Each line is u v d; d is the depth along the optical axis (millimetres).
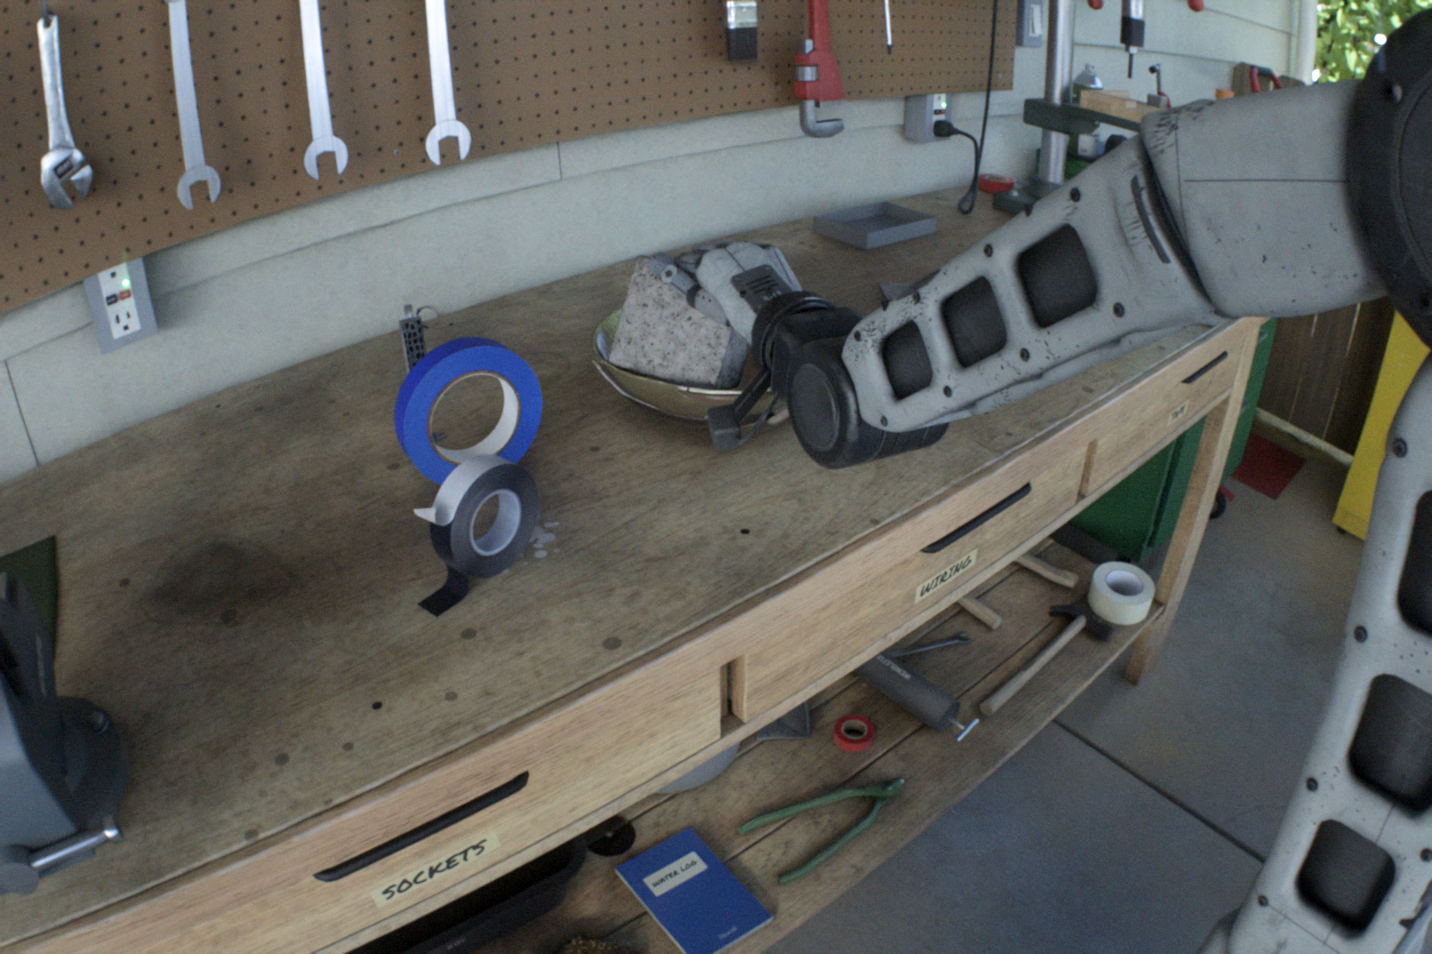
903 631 878
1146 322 309
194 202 790
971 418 830
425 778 486
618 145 1158
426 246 1058
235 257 896
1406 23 156
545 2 938
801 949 1271
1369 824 228
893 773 1299
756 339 599
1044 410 843
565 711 536
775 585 633
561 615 608
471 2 883
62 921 360
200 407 890
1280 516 2207
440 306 1102
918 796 1258
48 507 724
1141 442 1111
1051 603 1613
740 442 573
